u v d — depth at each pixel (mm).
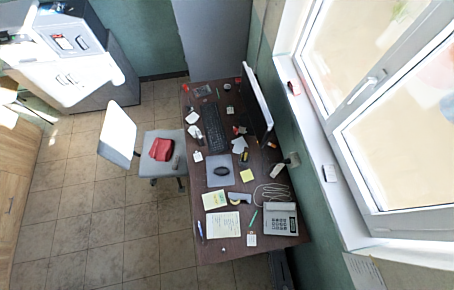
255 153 1426
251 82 1205
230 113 1568
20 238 1844
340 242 880
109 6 1775
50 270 1740
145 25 1982
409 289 571
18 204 1873
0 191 1738
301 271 1460
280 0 1060
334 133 959
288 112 1206
